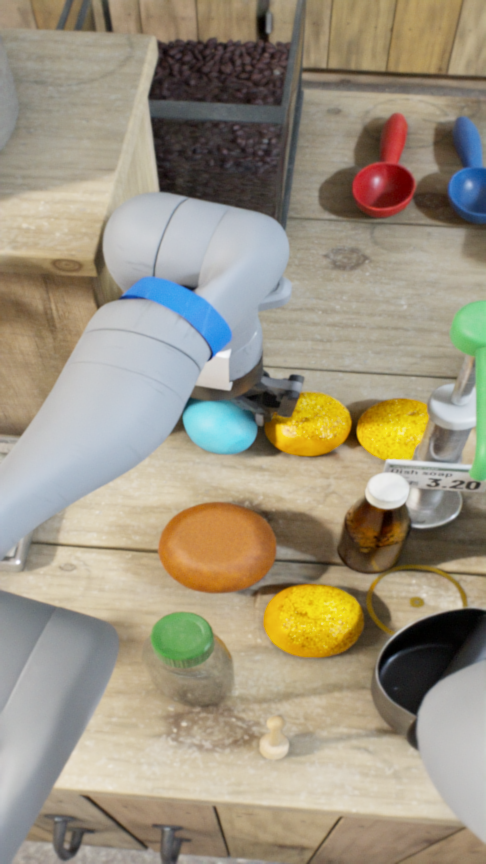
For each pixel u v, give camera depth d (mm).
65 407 578
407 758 829
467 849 1085
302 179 1181
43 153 756
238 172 1032
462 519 945
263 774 823
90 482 580
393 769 825
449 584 910
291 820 973
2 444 962
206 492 962
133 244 632
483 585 909
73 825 1222
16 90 794
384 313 1075
